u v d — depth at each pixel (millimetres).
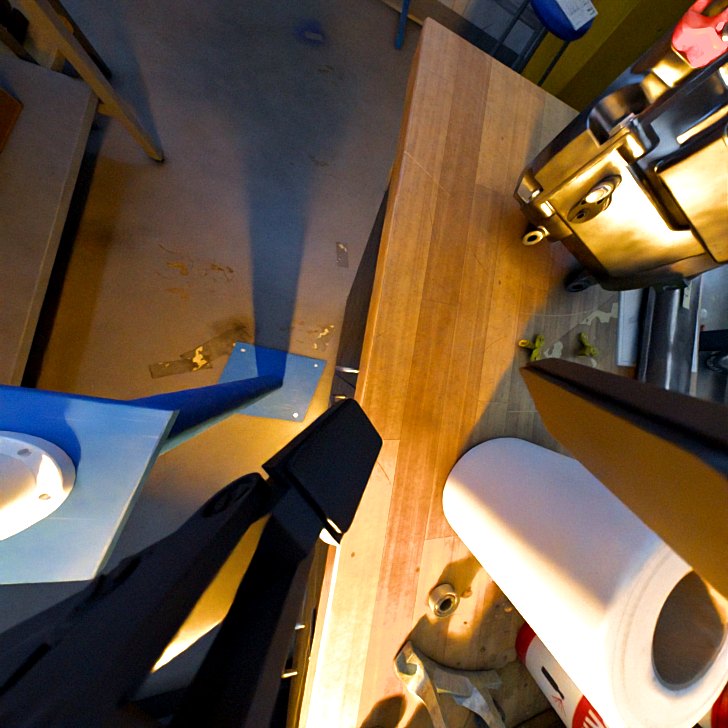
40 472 148
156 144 856
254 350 933
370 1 1129
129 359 821
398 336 170
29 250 592
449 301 185
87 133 646
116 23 826
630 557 85
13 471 139
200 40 905
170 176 868
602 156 128
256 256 953
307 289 1014
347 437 57
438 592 172
